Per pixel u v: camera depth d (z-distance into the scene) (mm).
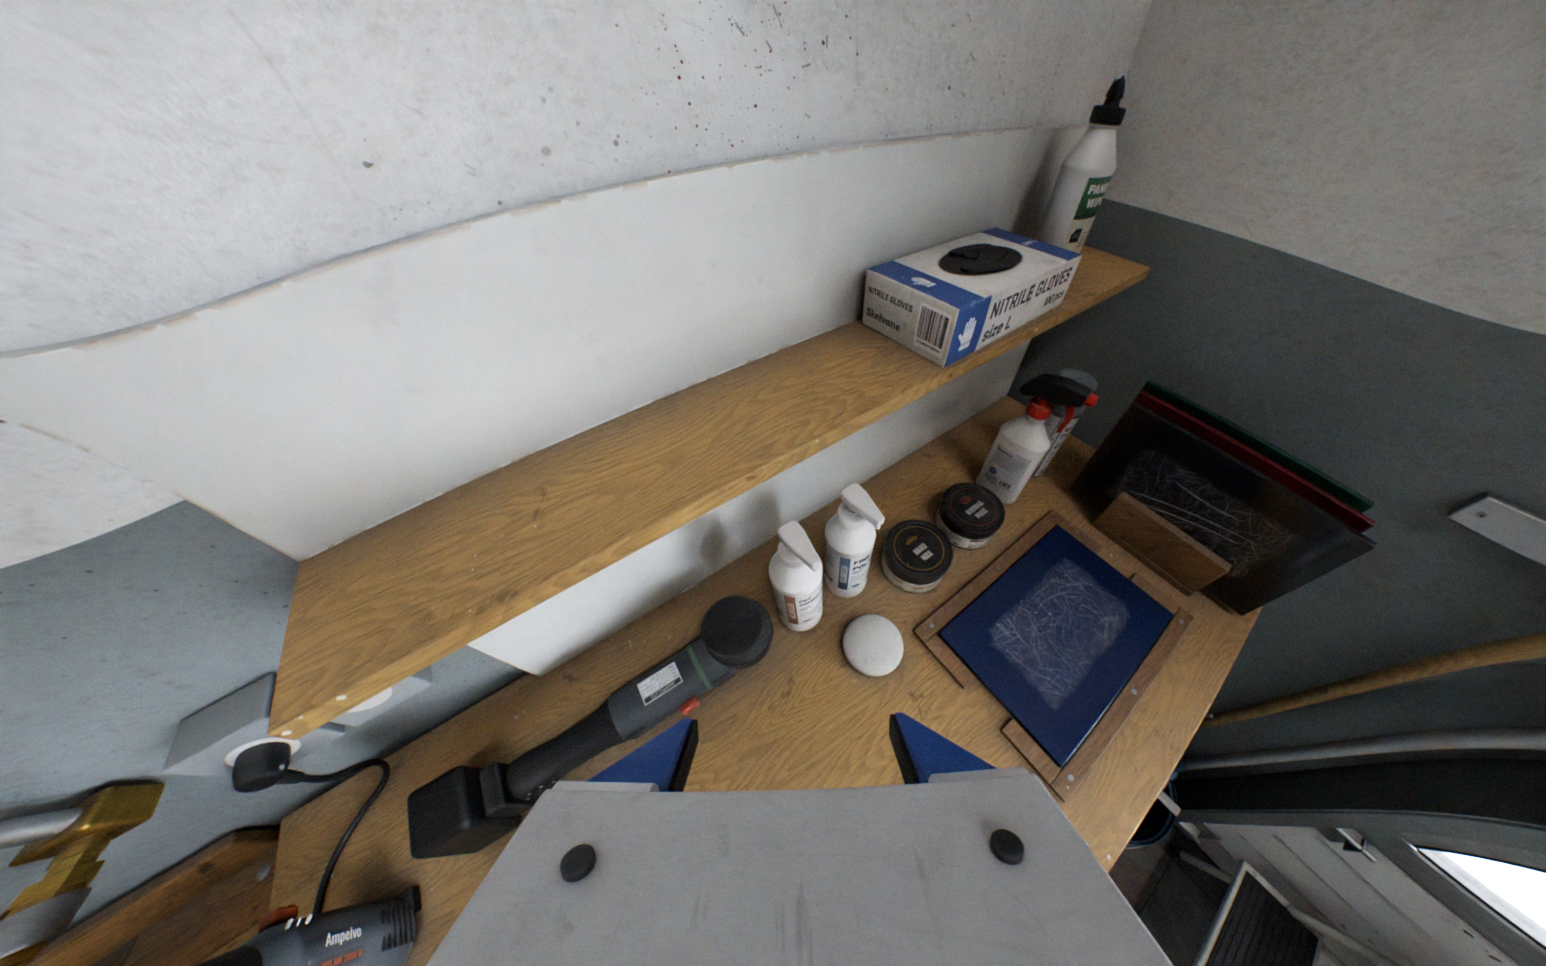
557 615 448
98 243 137
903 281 361
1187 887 894
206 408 172
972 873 63
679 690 437
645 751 117
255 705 277
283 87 144
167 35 122
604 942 52
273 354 180
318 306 181
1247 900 721
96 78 120
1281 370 488
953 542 611
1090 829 380
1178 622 514
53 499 169
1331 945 700
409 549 251
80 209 131
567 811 74
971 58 340
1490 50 269
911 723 133
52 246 133
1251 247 457
